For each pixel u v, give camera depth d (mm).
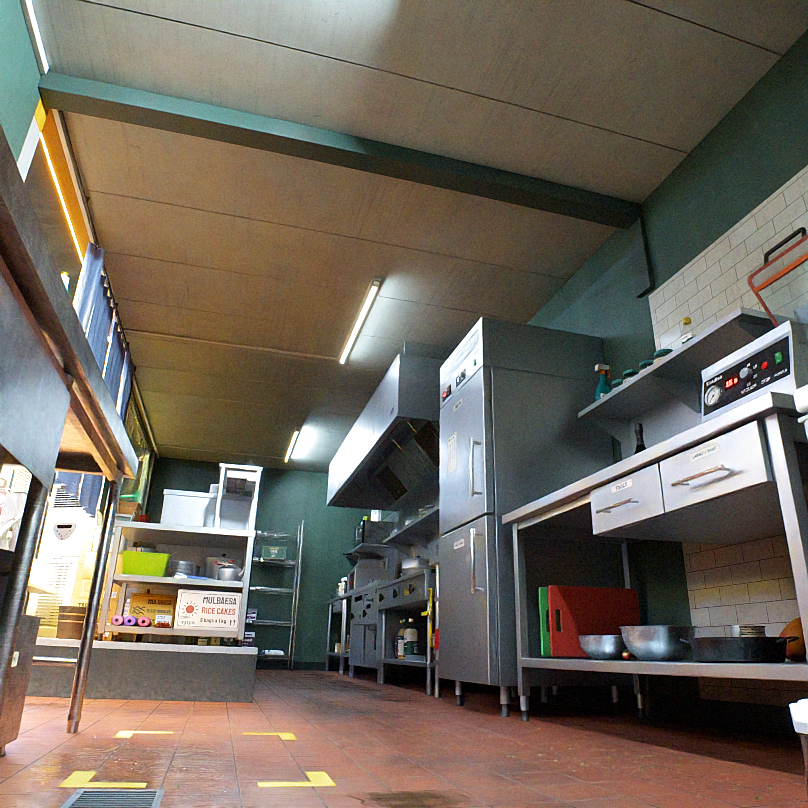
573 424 3302
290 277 4091
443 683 5211
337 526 8404
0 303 902
